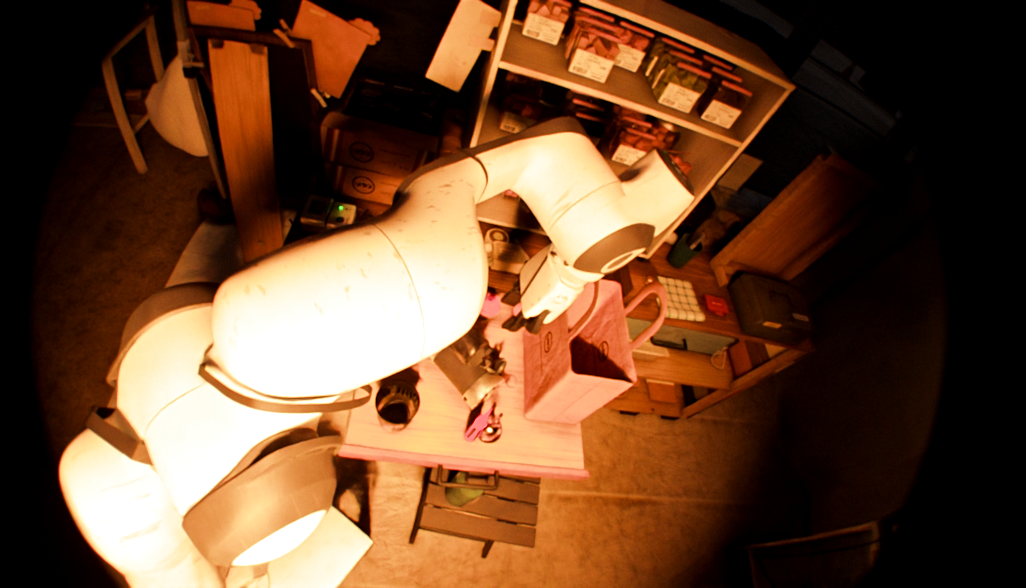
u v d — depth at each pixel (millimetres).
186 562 395
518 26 870
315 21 1061
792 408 2032
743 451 1876
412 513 1382
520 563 1380
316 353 219
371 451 768
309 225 938
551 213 419
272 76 1243
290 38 1104
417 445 799
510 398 906
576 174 400
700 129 837
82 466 223
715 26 797
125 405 254
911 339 1477
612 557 1465
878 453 1532
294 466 235
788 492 1816
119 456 239
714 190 1230
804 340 1261
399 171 998
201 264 1662
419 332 257
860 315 1758
